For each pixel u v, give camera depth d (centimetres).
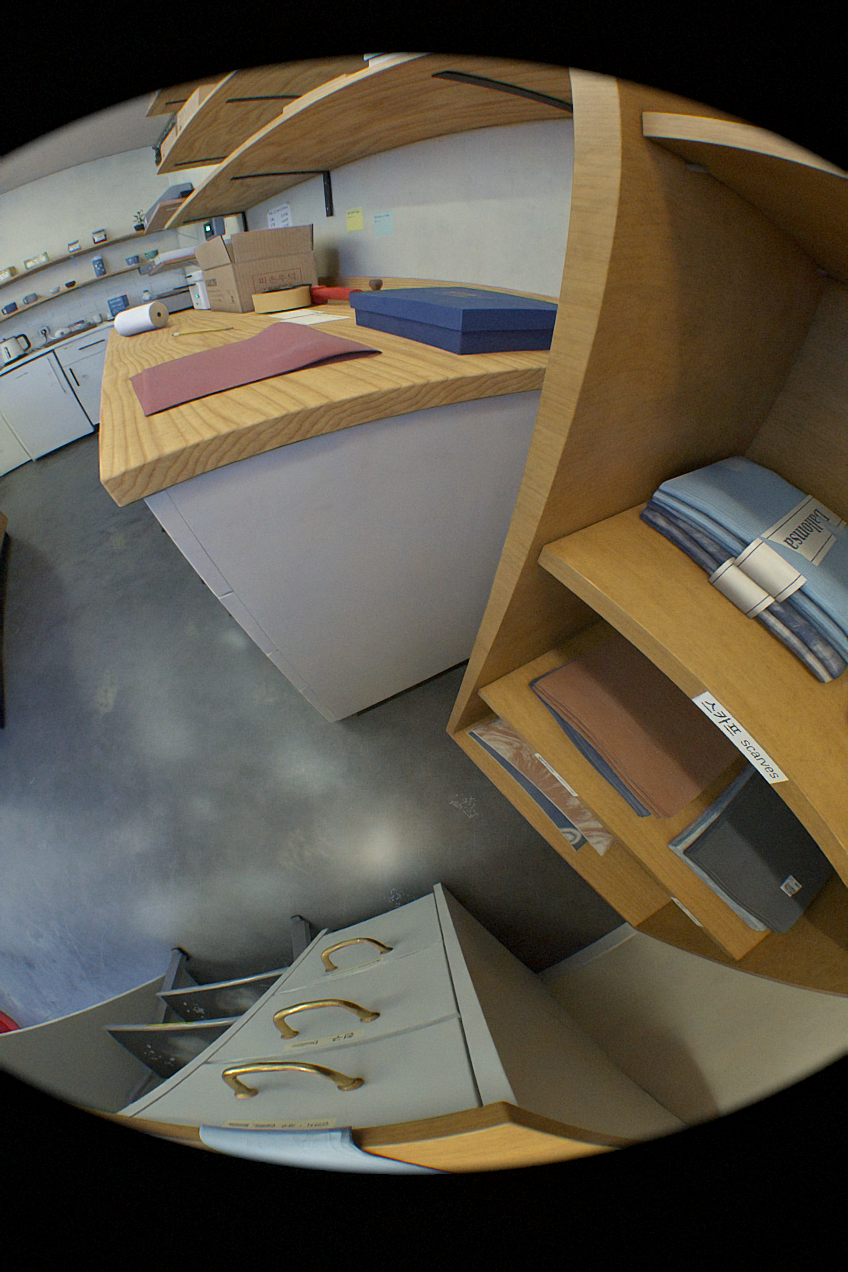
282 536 35.8
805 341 19.1
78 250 93.9
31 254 79.1
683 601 24.2
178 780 87.7
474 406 33.0
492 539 55.7
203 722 97.7
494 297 34.0
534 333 32.3
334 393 26.4
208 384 29.2
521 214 29.3
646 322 12.6
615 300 10.9
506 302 31.3
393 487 37.6
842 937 15.3
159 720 97.5
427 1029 15.3
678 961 37.3
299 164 28.7
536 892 71.2
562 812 63.7
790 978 14.7
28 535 148.6
